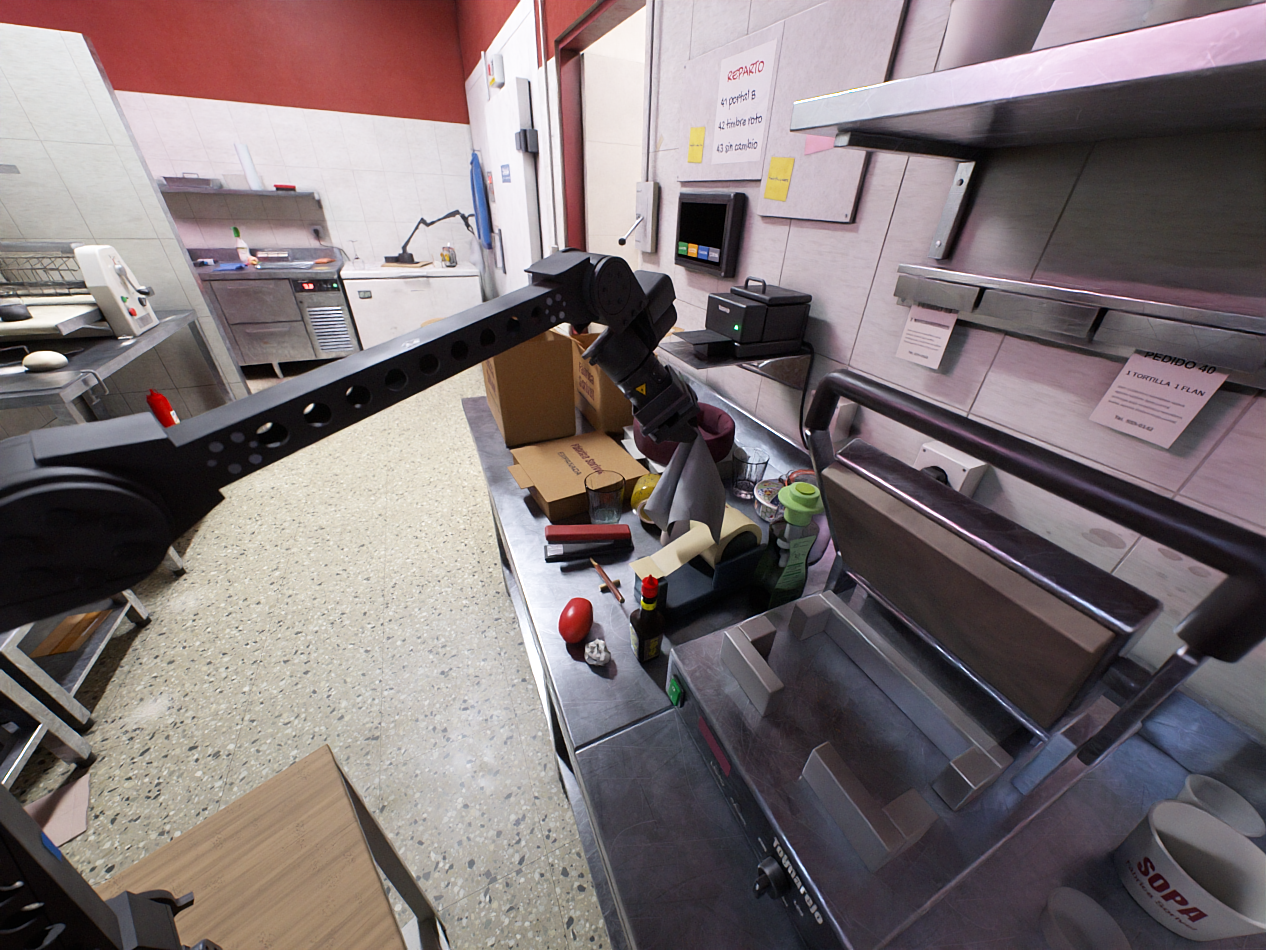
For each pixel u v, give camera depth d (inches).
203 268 138.40
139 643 65.17
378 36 143.35
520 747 54.86
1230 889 16.76
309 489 99.67
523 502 38.28
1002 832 15.78
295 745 54.11
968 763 15.97
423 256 177.27
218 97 135.69
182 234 146.47
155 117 132.36
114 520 8.38
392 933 18.50
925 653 22.04
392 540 86.25
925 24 26.06
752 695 19.34
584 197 90.28
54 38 76.04
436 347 13.09
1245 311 17.34
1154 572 21.88
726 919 16.48
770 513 36.25
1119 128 17.52
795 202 36.56
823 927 14.19
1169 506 9.29
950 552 13.54
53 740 48.09
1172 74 11.09
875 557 18.20
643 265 63.54
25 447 8.60
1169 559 21.32
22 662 48.56
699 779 20.44
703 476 22.27
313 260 161.71
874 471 16.23
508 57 103.07
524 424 46.06
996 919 16.75
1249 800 19.88
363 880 19.89
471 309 14.67
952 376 28.60
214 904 19.05
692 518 21.45
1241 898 16.41
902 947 16.02
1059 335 22.52
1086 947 16.19
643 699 23.60
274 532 86.97
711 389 53.10
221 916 18.75
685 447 22.83
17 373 63.79
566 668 24.99
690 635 27.19
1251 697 19.84
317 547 83.81
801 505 24.27
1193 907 15.61
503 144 110.62
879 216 30.86
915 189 28.38
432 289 159.24
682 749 21.53
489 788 50.96
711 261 46.70
